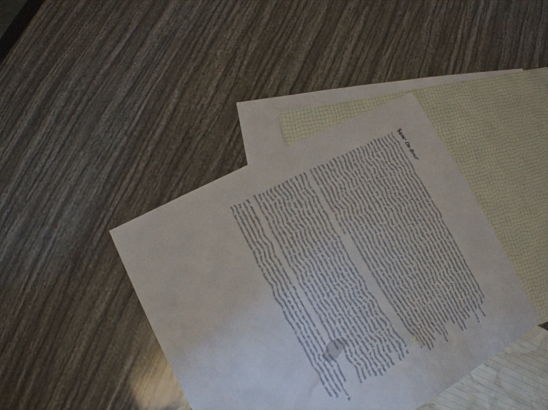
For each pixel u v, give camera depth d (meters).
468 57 0.702
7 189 0.607
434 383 0.534
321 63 0.682
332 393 0.536
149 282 0.584
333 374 0.541
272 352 0.563
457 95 0.679
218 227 0.608
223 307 0.580
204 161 0.632
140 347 0.562
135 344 0.563
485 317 0.587
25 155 0.622
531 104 0.684
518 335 0.583
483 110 0.675
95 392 0.543
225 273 0.592
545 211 0.636
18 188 0.608
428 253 0.610
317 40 0.693
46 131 0.633
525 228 0.627
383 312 0.570
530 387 0.568
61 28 0.680
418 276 0.598
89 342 0.560
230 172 0.629
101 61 0.667
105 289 0.579
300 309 0.578
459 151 0.653
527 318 0.591
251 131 0.646
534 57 0.711
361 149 0.646
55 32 0.678
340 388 0.536
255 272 0.594
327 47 0.691
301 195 0.624
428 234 0.617
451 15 0.723
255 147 0.640
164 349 0.562
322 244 0.607
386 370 0.536
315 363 0.549
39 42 0.672
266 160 0.635
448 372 0.544
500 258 0.613
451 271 0.604
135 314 0.573
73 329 0.563
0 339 0.553
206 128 0.645
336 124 0.654
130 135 0.637
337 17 0.707
